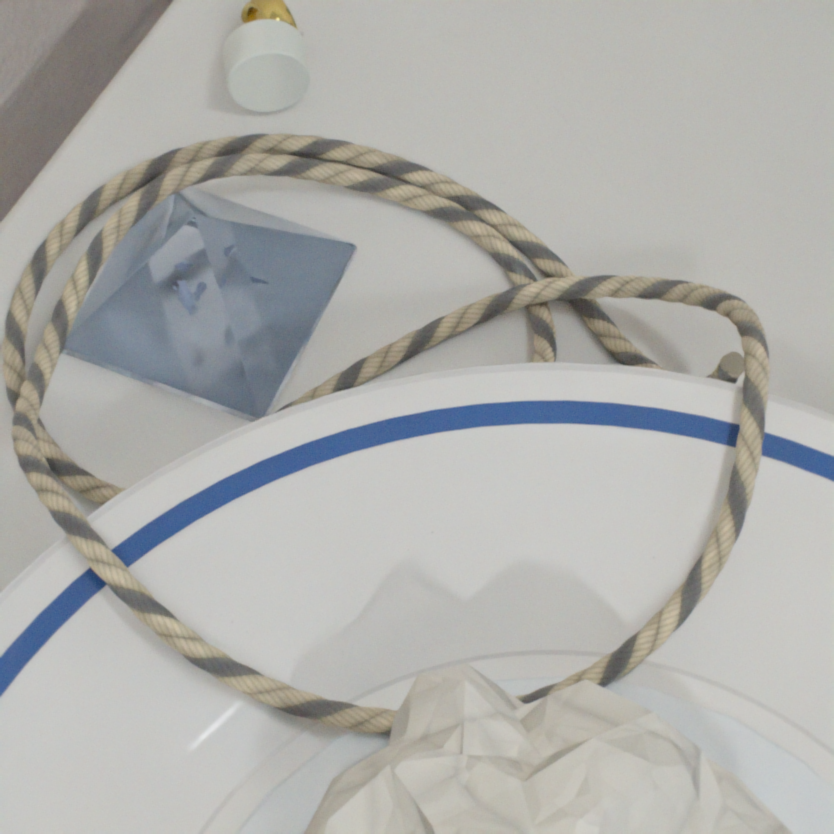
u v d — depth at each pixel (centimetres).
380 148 58.1
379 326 55.6
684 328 55.3
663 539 48.2
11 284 56.5
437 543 48.3
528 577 48.2
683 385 49.1
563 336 55.3
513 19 60.0
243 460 48.6
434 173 57.1
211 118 58.7
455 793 40.2
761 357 48.8
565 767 40.2
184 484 48.4
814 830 45.7
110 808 45.9
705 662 47.6
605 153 57.8
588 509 48.5
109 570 46.9
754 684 47.3
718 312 51.6
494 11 60.1
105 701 46.7
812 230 56.5
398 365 55.0
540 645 48.0
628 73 59.0
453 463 48.8
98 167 58.1
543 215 57.0
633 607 47.9
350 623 47.8
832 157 57.6
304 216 57.2
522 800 39.8
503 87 58.9
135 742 46.5
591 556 48.2
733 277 56.0
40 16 72.3
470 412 49.1
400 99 58.8
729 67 59.0
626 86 58.8
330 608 47.9
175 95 59.1
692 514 48.3
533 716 42.1
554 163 57.7
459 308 55.0
